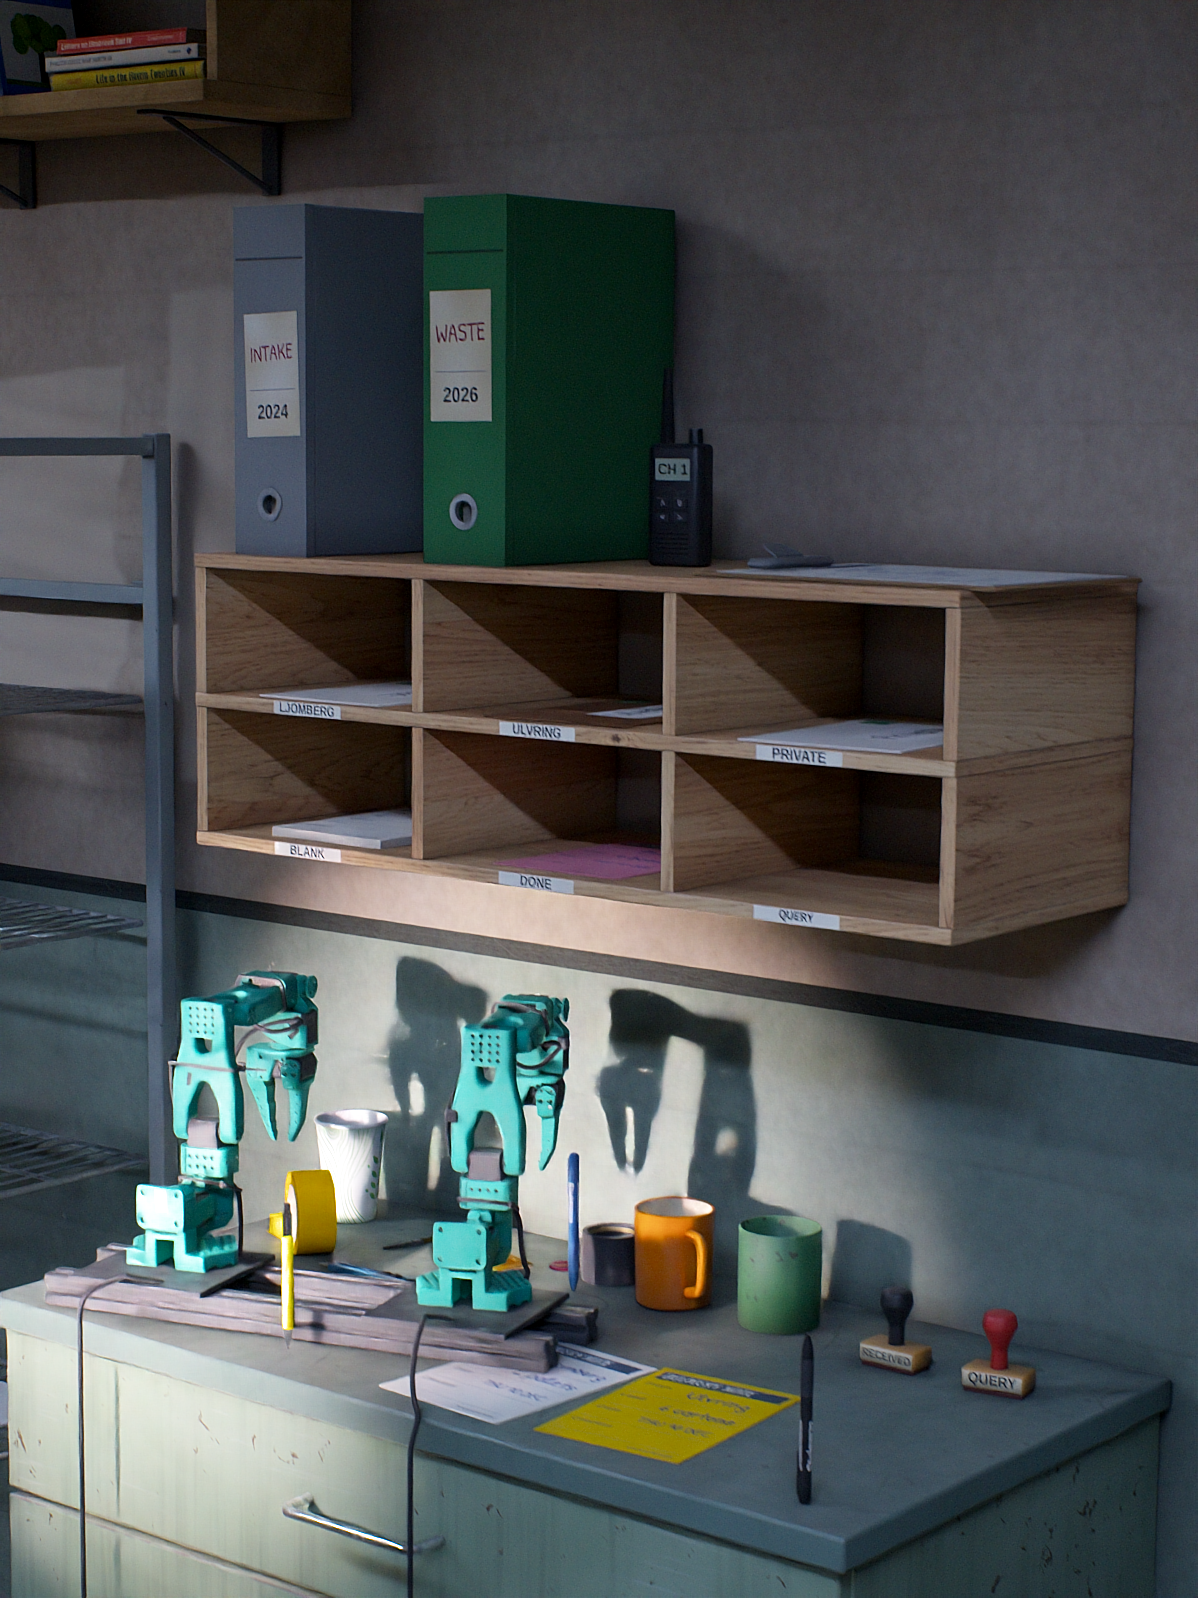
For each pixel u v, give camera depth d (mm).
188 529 3478
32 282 3605
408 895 3316
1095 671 2669
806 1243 2882
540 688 3006
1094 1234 2811
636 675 3088
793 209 2913
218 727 3074
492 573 2800
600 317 2898
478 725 2828
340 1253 3155
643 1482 2489
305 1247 3125
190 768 3514
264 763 3129
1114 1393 2723
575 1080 3190
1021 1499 2594
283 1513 2718
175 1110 3026
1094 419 2730
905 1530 2433
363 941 3365
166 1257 2981
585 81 3057
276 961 3455
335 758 3211
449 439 2844
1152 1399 2744
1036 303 2756
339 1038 3403
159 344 3479
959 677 2496
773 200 2927
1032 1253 2855
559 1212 3222
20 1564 3025
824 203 2890
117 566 3559
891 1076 2937
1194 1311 2752
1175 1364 2770
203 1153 3017
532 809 3012
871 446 2883
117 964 3625
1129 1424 2714
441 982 3297
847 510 2907
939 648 2856
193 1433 2845
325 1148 3264
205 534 3462
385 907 3339
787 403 2939
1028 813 2601
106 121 3326
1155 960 2743
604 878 2783
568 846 2988
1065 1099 2817
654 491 2849
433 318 2841
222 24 3101
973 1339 2879
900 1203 2945
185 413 3463
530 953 3213
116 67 3216
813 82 2885
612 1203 3174
